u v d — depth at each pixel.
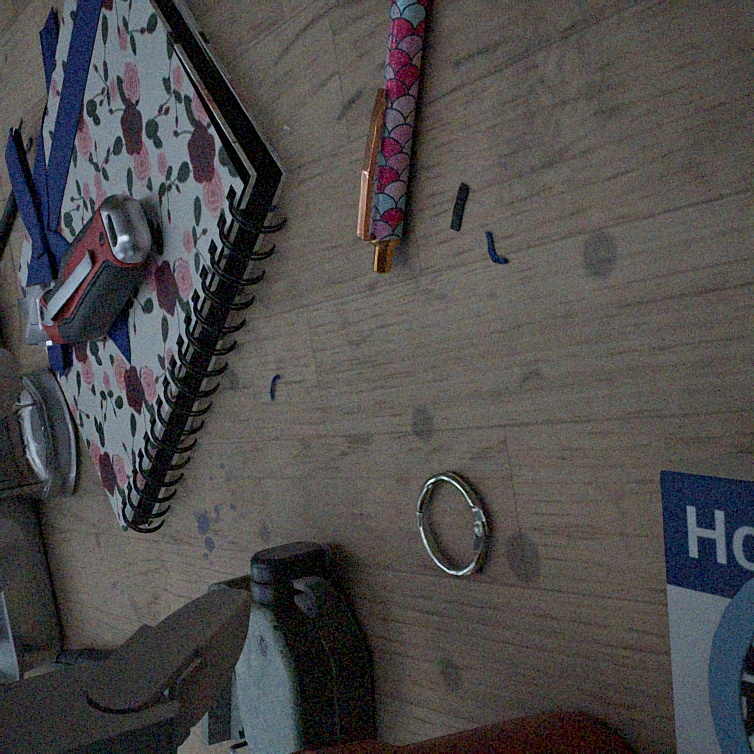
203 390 0.475
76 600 0.683
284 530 0.436
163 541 0.545
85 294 0.473
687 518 0.234
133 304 0.487
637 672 0.286
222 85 0.409
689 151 0.244
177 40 0.413
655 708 0.283
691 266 0.249
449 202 0.316
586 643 0.300
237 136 0.395
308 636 0.389
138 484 0.520
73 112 0.506
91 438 0.564
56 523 0.690
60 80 0.514
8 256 0.677
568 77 0.270
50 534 0.705
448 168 0.314
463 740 0.288
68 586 0.692
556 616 0.309
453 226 0.315
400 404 0.354
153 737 0.234
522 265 0.295
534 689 0.322
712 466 0.236
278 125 0.387
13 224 0.657
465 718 0.354
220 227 0.401
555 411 0.294
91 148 0.497
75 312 0.487
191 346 0.446
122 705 0.235
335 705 0.390
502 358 0.309
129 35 0.442
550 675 0.315
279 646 0.385
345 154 0.355
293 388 0.410
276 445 0.429
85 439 0.572
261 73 0.390
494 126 0.295
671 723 0.279
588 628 0.298
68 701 0.235
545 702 0.319
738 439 0.247
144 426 0.501
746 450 0.245
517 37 0.282
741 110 0.231
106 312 0.483
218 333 0.446
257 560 0.394
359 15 0.336
